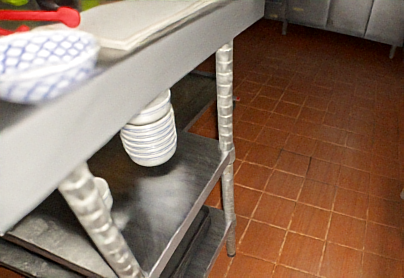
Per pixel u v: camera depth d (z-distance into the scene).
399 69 2.546
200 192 0.585
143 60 0.275
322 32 3.072
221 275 0.980
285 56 2.456
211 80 1.603
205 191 0.598
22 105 0.232
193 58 0.371
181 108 1.369
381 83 2.269
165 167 0.626
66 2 0.423
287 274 1.012
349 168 1.472
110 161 0.619
